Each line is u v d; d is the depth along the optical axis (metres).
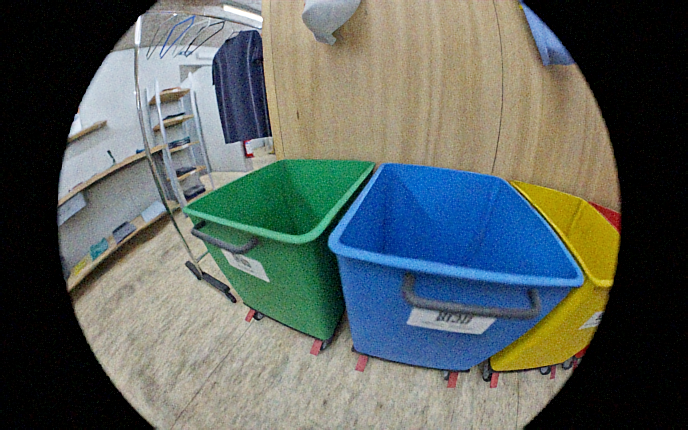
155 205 1.568
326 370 0.578
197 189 1.992
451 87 0.507
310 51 0.605
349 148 0.779
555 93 0.303
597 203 0.342
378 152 0.741
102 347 0.336
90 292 0.622
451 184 0.648
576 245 0.399
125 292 0.770
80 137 0.566
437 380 0.484
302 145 0.852
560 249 0.214
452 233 0.732
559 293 0.162
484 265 0.585
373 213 0.567
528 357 0.275
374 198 0.559
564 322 0.176
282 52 0.637
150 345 0.523
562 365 0.261
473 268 0.682
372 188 0.519
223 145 3.139
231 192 0.645
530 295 0.181
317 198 0.915
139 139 1.337
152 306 0.741
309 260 0.347
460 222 0.697
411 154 0.694
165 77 1.355
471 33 0.360
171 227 1.591
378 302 0.329
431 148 0.651
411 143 0.672
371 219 0.548
